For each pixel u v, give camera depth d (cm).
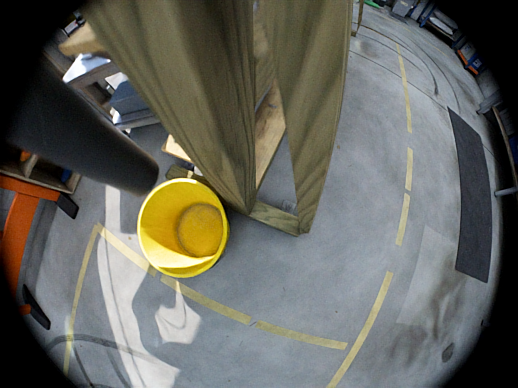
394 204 69.5
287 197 69.8
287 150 74.5
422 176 73.4
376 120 80.6
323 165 12.4
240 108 13.7
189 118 11.0
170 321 57.0
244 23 7.1
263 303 60.2
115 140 13.5
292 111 8.5
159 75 7.1
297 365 52.9
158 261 44.4
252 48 9.7
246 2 5.9
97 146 11.3
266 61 13.3
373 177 72.4
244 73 10.9
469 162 77.4
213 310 59.1
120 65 6.7
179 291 60.5
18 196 39.3
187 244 64.7
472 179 74.0
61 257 60.2
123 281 60.1
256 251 64.9
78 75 30.7
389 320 56.5
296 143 11.3
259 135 53.7
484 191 72.1
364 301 59.6
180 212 66.5
